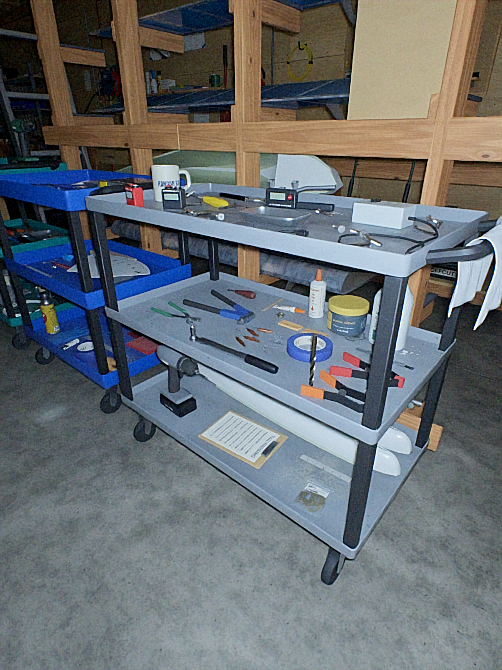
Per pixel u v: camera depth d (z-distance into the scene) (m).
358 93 1.033
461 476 1.300
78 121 2.100
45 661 0.840
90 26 4.550
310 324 1.172
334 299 1.130
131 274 1.486
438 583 0.989
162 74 4.090
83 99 5.115
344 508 0.986
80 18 4.614
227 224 0.761
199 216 0.905
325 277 1.395
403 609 0.935
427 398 1.104
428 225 0.894
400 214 0.839
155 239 1.885
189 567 1.024
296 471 1.094
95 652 0.855
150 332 1.089
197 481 1.278
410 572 1.014
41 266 1.746
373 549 1.070
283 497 1.015
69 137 1.966
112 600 0.951
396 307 0.600
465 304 2.627
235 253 1.649
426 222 0.846
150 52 4.090
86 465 1.338
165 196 1.035
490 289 0.600
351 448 1.106
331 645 0.868
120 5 1.463
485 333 2.242
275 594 0.964
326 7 2.852
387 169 2.305
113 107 1.879
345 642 0.874
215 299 1.348
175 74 3.977
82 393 1.710
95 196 1.097
